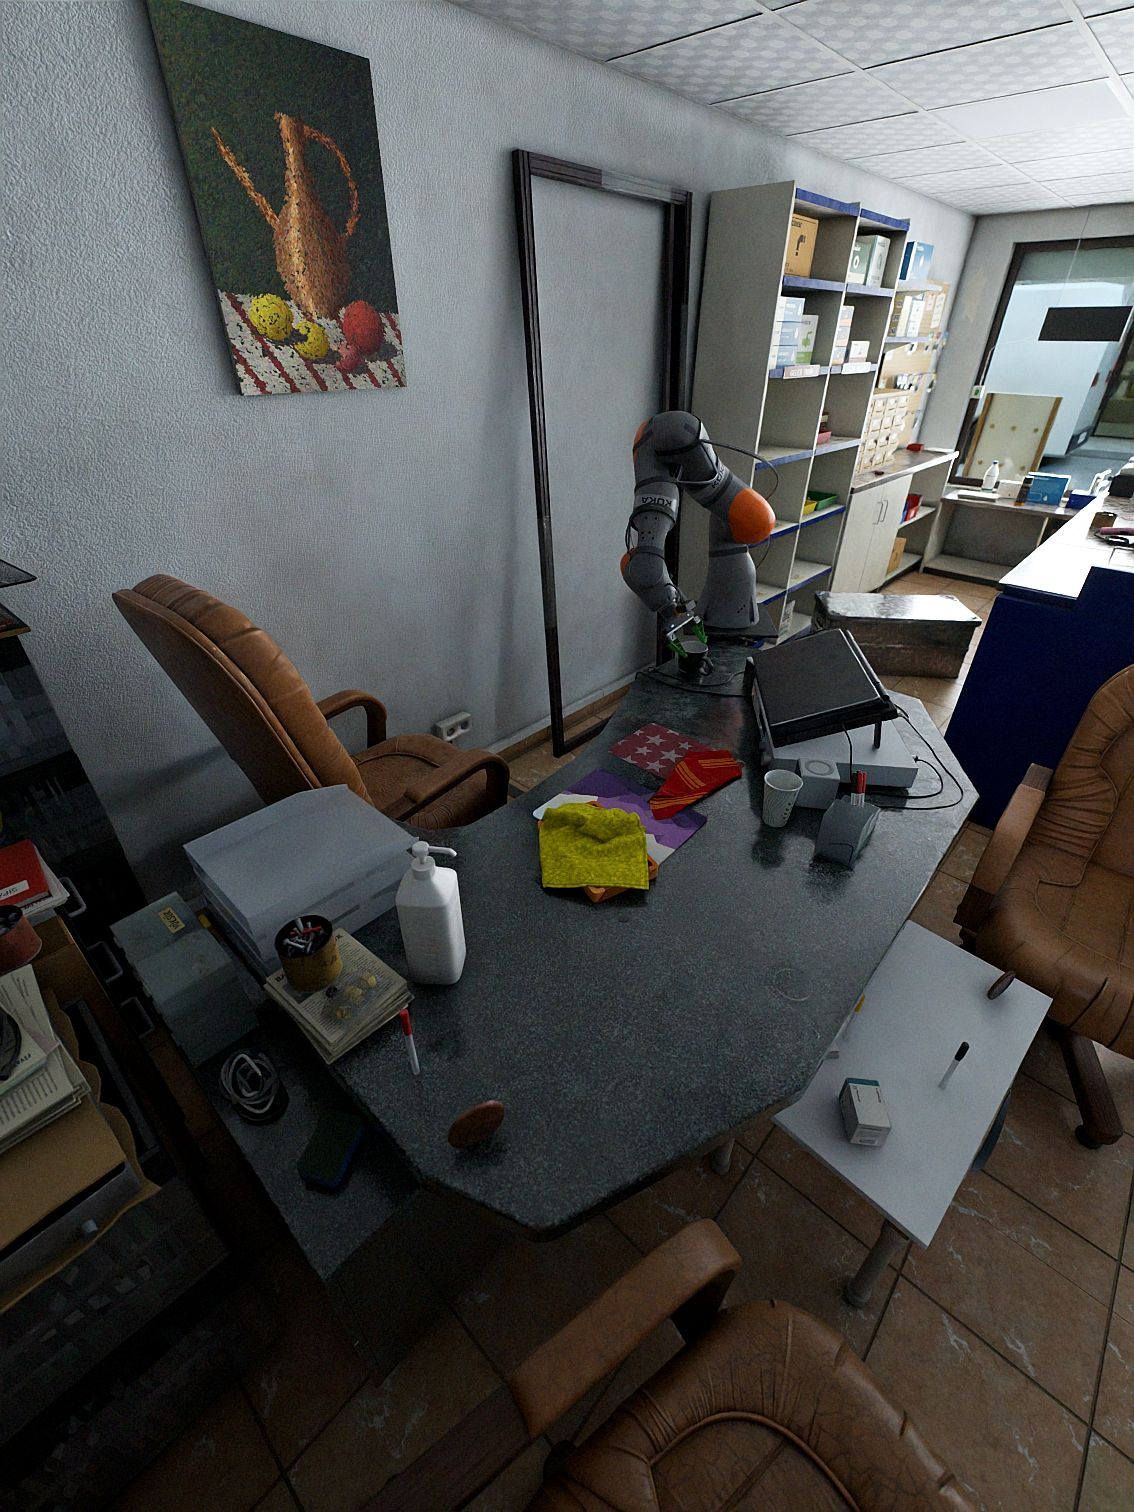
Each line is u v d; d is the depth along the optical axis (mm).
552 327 2286
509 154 1941
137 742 1788
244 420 1687
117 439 1509
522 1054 976
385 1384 1205
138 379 1496
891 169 3321
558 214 2137
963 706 2458
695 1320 956
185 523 1676
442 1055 974
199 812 1996
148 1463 1109
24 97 1217
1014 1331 1275
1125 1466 1123
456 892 1035
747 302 2646
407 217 1795
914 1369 1227
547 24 1794
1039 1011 1411
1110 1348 1254
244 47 1402
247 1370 1220
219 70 1386
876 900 1247
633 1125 889
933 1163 1150
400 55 1639
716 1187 1487
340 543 2006
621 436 2752
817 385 3136
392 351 1882
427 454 2112
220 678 1276
